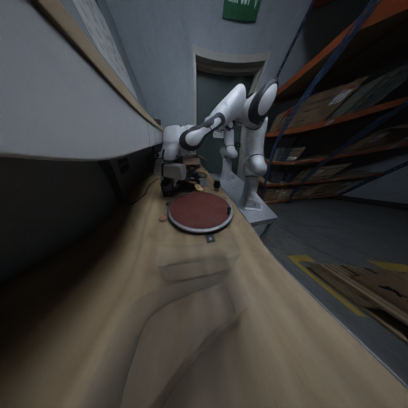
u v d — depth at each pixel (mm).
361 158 2235
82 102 122
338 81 1688
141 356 182
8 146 78
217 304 206
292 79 1286
